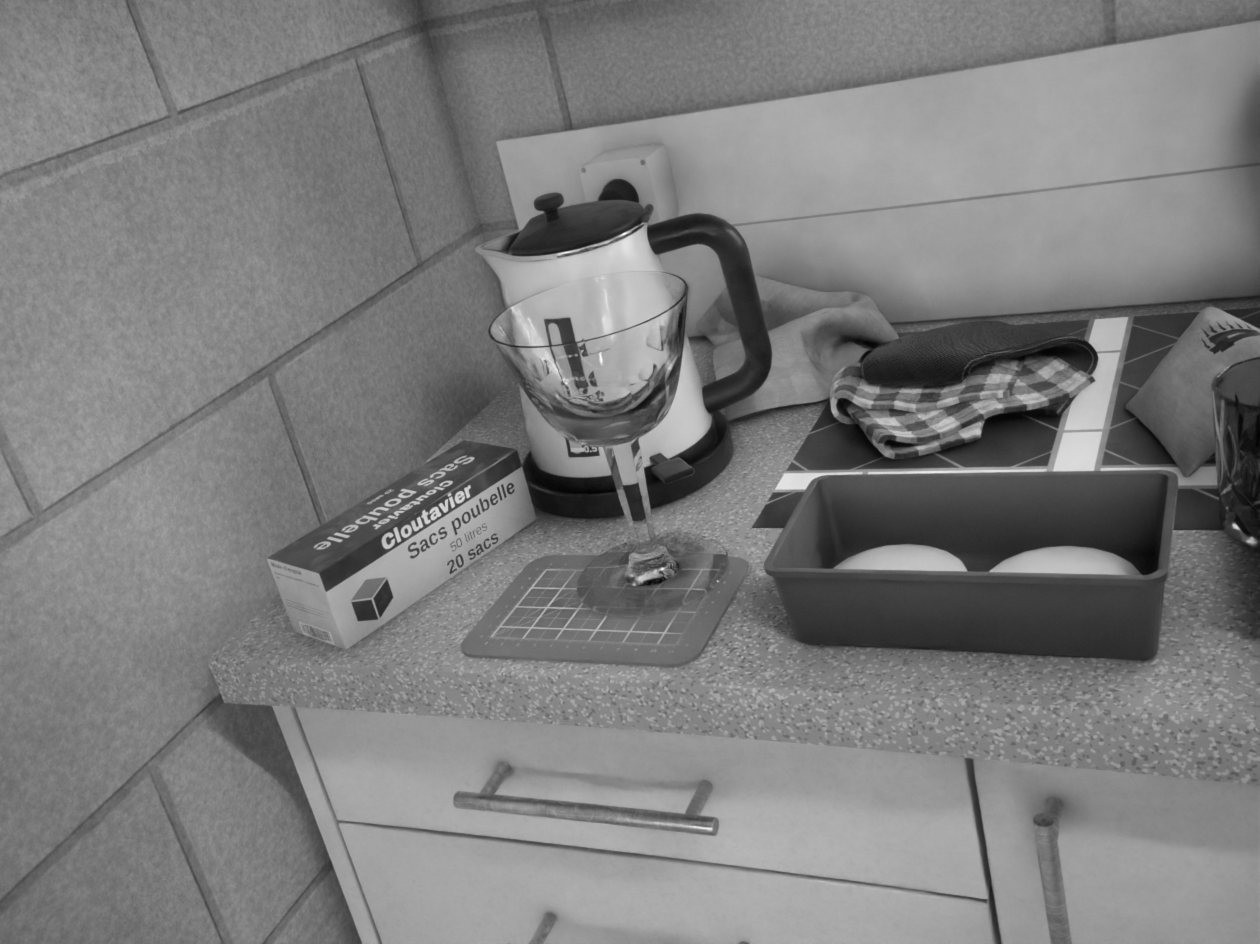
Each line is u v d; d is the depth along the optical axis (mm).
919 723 771
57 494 938
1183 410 932
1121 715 719
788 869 921
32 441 921
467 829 1032
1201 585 807
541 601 954
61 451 942
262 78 1136
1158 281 1193
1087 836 813
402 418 1302
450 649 926
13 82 918
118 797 983
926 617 788
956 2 1159
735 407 1172
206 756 1060
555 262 999
